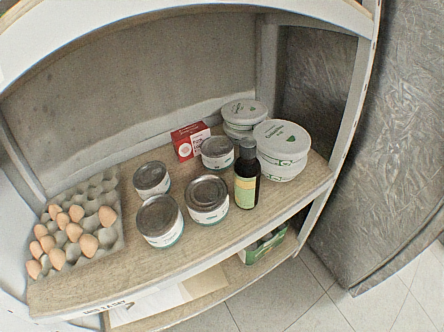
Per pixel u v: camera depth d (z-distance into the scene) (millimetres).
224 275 527
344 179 453
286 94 575
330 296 557
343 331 435
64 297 180
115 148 449
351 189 436
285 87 566
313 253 716
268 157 340
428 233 207
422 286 406
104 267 241
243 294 622
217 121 571
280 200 341
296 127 381
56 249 202
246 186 287
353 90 269
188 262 260
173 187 383
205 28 398
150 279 236
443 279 350
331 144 466
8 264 137
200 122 464
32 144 273
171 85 446
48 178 346
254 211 327
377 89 276
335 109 412
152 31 338
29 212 280
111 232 275
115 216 290
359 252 442
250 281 552
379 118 296
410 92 202
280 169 344
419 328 273
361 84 248
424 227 222
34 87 219
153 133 494
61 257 203
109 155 436
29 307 129
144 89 411
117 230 270
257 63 520
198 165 433
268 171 354
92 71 307
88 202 312
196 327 526
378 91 276
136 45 337
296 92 528
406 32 157
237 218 319
